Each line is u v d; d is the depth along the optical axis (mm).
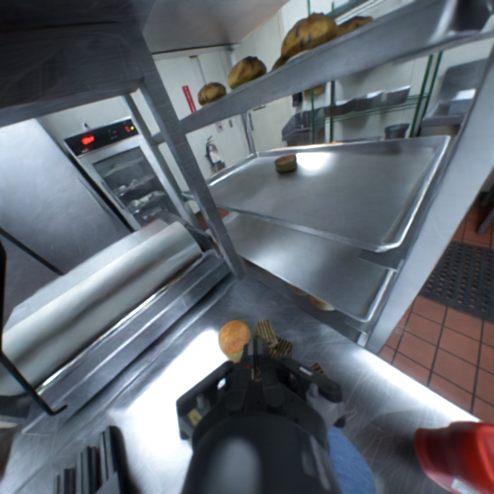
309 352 329
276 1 402
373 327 313
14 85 152
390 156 433
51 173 1283
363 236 254
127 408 340
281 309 413
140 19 196
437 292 1109
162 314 418
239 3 362
